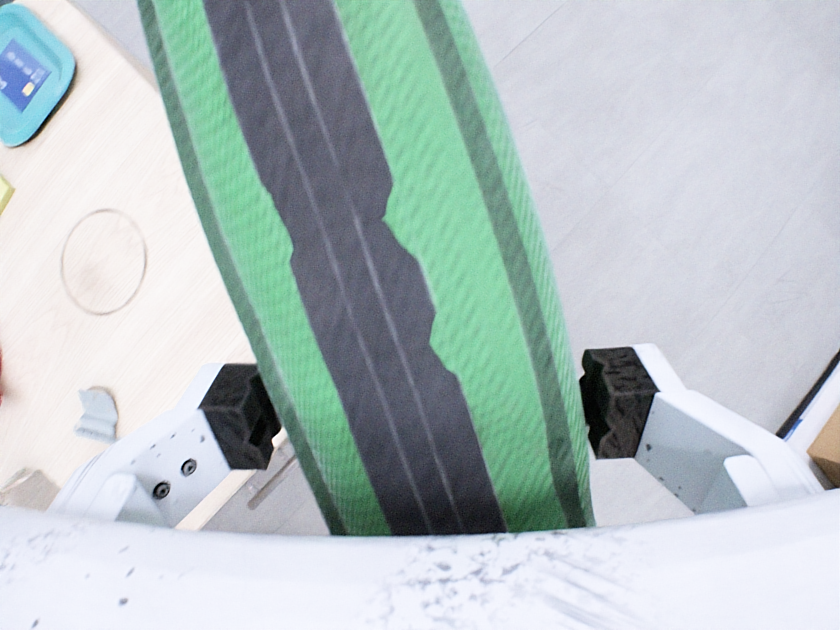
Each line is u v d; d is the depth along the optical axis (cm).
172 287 37.7
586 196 112.7
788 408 110.6
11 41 38.1
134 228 37.9
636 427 8.0
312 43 6.0
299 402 7.7
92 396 36.7
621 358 8.5
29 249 38.1
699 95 112.3
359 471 7.6
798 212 111.3
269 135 6.4
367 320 6.8
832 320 110.6
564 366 7.8
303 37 6.0
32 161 38.3
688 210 112.0
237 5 6.0
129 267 37.8
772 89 111.8
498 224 6.7
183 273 37.7
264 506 113.4
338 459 7.7
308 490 113.2
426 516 7.4
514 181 7.2
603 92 112.9
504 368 7.0
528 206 7.4
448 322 6.7
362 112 6.2
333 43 6.0
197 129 6.8
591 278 112.4
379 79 6.2
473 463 7.1
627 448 8.3
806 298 110.9
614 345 112.0
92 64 38.2
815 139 111.3
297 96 6.2
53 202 38.1
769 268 111.3
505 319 6.9
